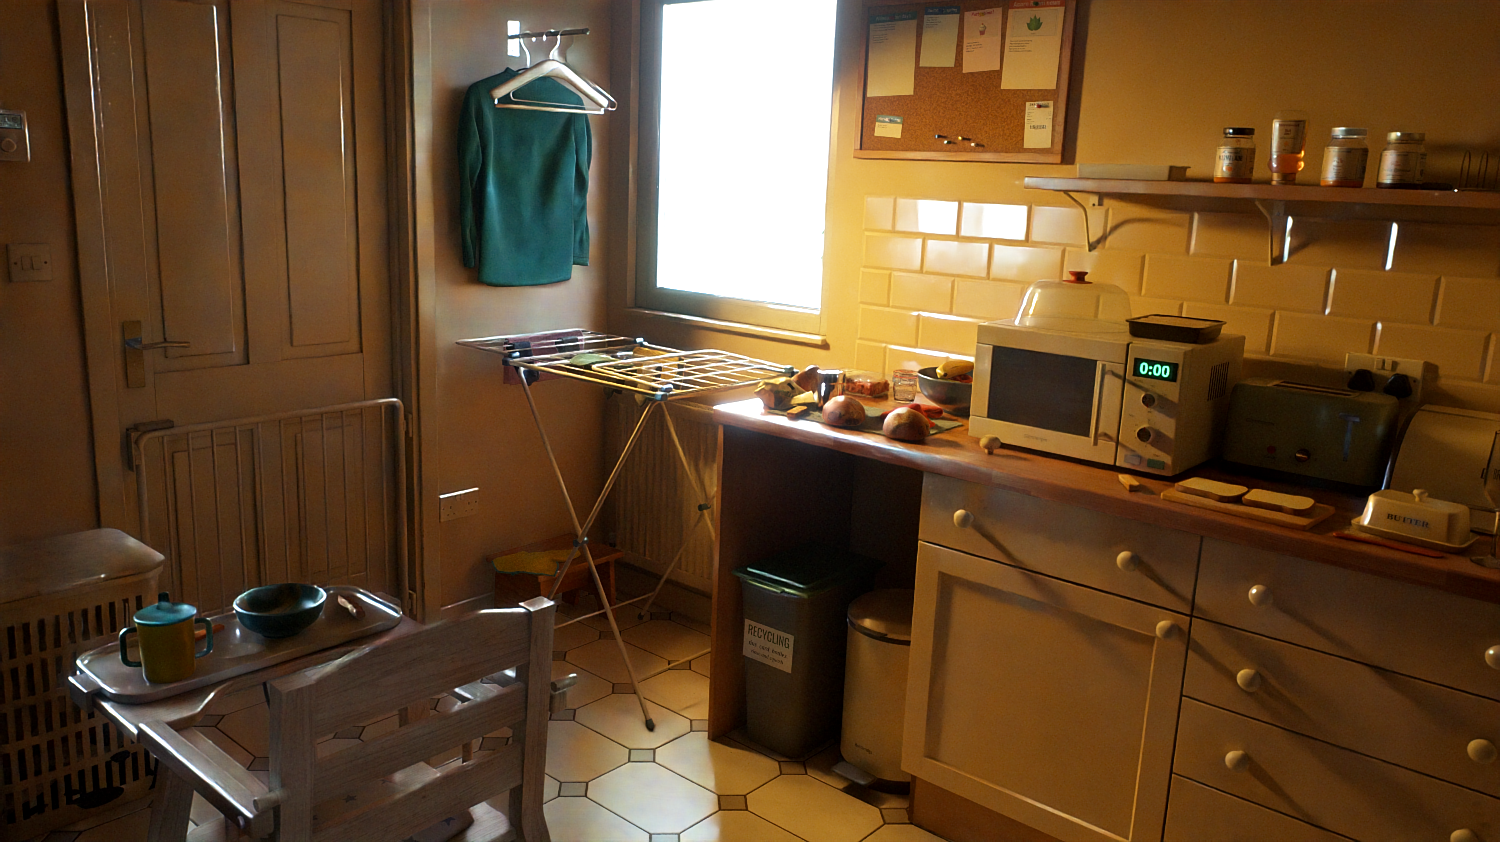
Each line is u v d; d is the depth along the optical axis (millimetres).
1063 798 2337
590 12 3645
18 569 2461
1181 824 2169
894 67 3016
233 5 2888
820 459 3163
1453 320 2254
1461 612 1810
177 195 2867
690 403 3636
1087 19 2669
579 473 3945
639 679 3080
